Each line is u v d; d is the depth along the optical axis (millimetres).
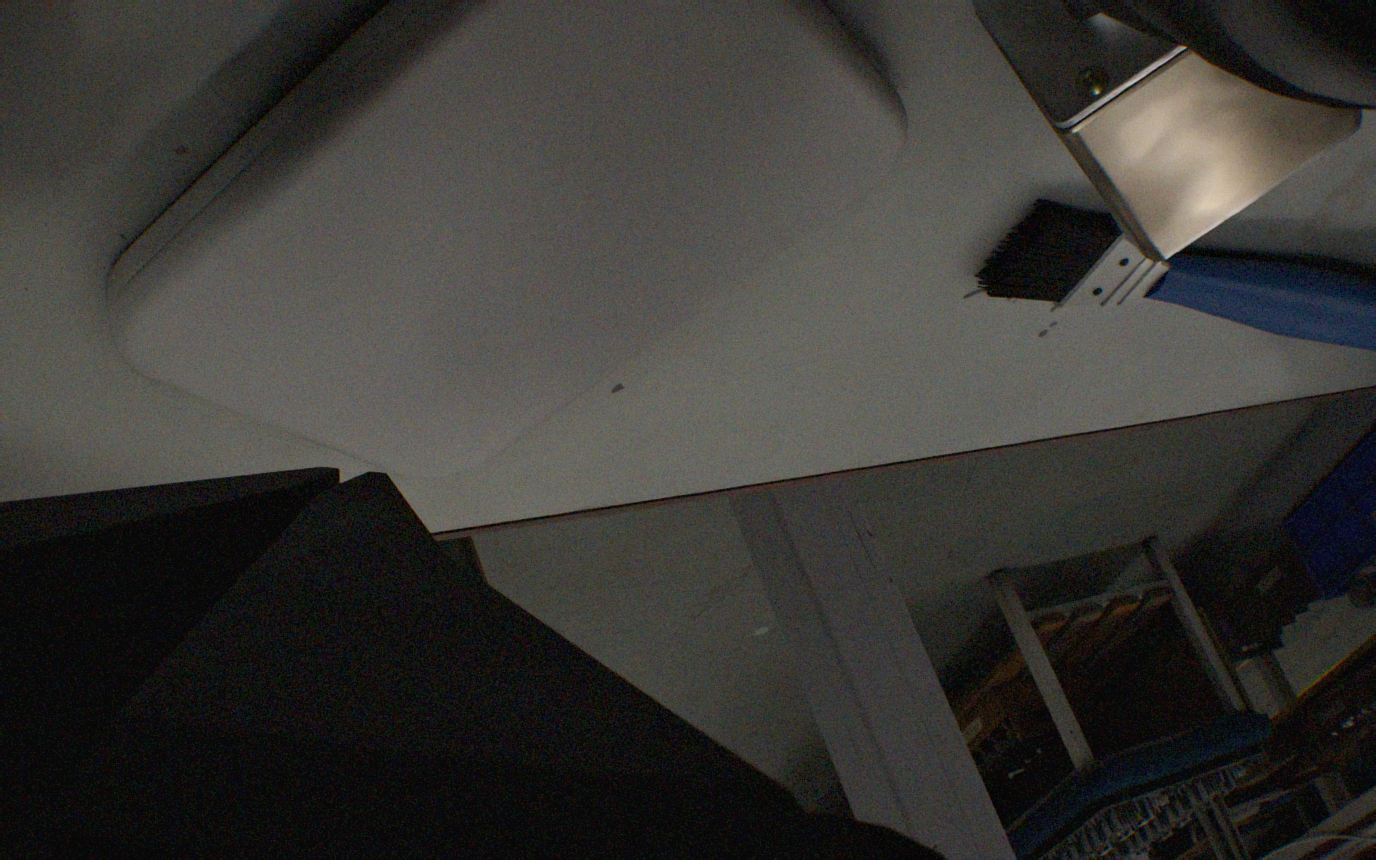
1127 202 208
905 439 314
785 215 214
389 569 72
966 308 276
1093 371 317
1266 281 289
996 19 199
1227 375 345
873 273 255
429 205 186
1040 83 192
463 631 60
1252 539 3182
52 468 221
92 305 194
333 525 85
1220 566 3263
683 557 2240
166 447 228
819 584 1436
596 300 216
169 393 217
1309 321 300
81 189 176
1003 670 2834
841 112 198
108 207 180
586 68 175
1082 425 339
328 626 58
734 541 2253
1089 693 2945
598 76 177
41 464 220
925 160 233
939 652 3047
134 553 79
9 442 212
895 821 1322
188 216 179
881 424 304
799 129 198
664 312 224
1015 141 236
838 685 1397
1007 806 3504
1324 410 2673
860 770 1375
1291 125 205
